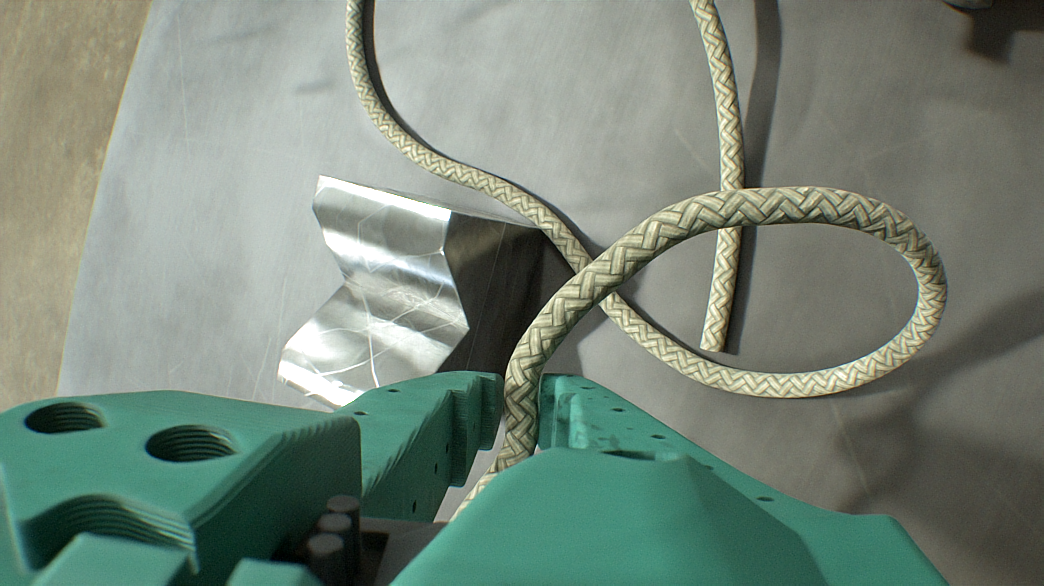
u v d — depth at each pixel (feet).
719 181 0.556
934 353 0.477
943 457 0.471
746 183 0.545
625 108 0.593
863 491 0.498
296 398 0.765
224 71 0.841
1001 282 0.455
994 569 0.448
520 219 0.638
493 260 0.570
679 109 0.571
